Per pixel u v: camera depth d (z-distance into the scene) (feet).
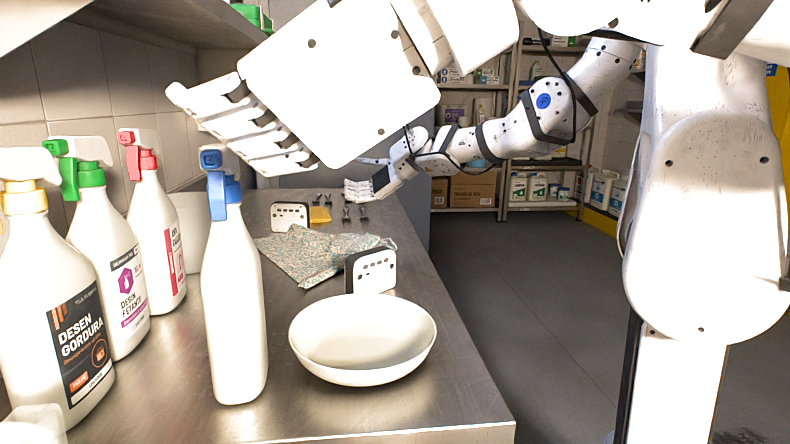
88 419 1.402
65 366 1.305
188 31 2.983
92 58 2.312
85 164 1.582
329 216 3.772
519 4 0.653
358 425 1.400
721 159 1.389
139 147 1.897
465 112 13.914
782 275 1.396
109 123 2.471
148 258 1.974
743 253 1.427
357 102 0.761
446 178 14.576
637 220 1.559
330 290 2.382
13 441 1.306
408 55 0.722
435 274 2.629
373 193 3.622
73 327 1.330
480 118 13.860
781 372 6.517
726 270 1.460
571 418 5.490
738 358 6.861
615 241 12.602
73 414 1.346
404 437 1.389
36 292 1.215
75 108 2.161
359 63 0.710
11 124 1.747
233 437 1.340
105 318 1.633
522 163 13.910
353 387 1.584
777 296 1.416
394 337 1.899
